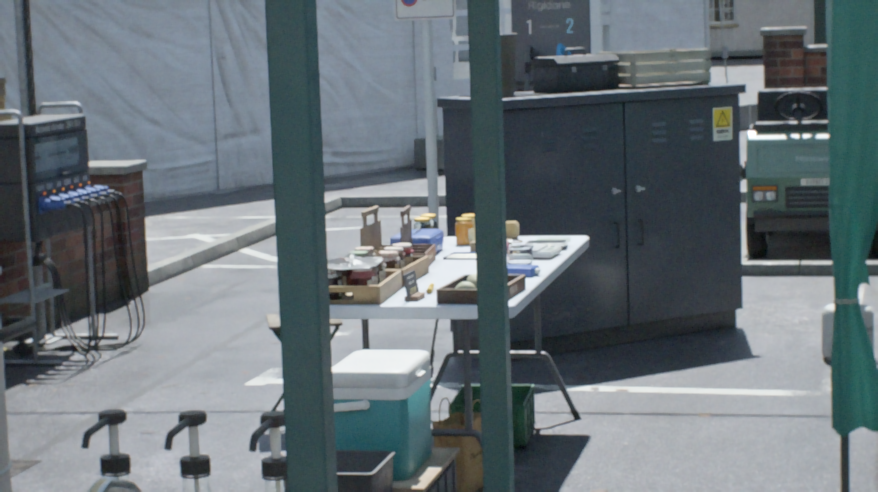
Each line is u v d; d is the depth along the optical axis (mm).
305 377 1397
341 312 6134
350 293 6353
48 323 10466
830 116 5858
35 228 9276
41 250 10006
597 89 9343
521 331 9000
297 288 1389
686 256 9496
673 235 9440
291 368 1399
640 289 9359
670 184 9401
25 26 9805
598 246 9198
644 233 9341
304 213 1381
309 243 1383
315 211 1381
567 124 9034
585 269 9168
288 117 1374
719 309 9643
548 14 12747
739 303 9711
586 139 9096
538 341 7667
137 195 11630
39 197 9307
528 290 6328
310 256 1384
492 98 2091
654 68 9438
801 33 15347
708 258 9574
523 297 6206
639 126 9265
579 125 9072
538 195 8982
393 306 6096
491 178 2103
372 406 5648
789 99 12816
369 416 5655
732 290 9678
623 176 9241
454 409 7234
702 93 9419
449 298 6084
